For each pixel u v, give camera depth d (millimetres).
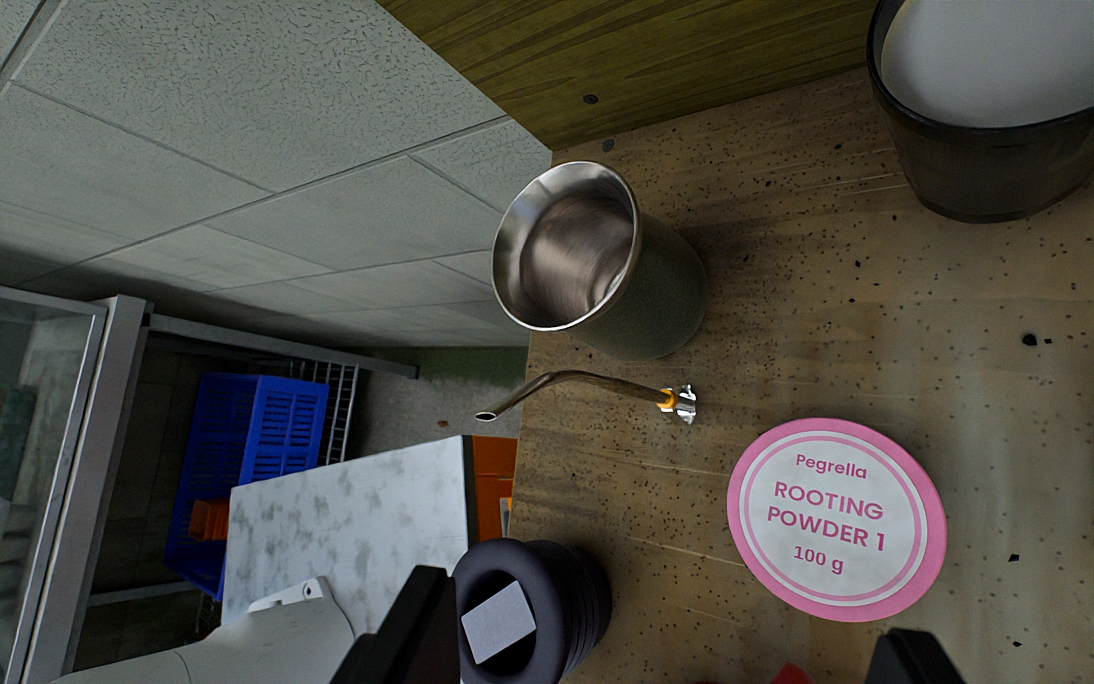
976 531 216
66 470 1047
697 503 284
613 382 218
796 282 275
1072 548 199
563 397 347
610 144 362
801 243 277
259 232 744
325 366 2108
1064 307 213
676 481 293
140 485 1742
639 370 318
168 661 434
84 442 1050
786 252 281
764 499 213
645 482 303
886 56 186
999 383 220
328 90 389
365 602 529
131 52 370
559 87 318
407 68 354
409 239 702
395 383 1833
